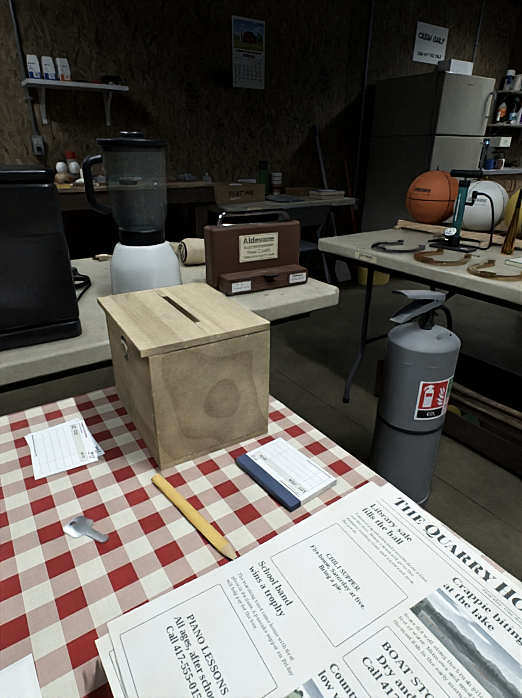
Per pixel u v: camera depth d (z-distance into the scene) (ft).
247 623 1.014
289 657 0.946
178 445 1.685
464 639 0.984
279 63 10.952
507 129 17.186
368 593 1.084
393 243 5.677
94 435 1.893
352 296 11.585
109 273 4.353
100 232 9.957
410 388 4.034
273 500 1.551
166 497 1.560
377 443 4.542
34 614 1.167
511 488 5.046
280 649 0.961
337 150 12.900
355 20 11.732
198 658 0.943
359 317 10.143
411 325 4.179
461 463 5.443
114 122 9.335
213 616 1.028
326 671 0.922
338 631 0.998
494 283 4.148
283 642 0.975
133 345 1.524
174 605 1.052
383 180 13.252
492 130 16.679
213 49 9.950
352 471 1.693
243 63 10.440
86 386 7.133
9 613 1.169
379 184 13.408
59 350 2.700
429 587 1.100
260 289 3.827
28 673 1.033
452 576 1.129
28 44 8.086
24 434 1.896
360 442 5.819
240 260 3.852
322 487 1.575
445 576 1.129
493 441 5.355
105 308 1.838
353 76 12.315
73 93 8.742
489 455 5.444
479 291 4.282
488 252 5.364
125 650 0.957
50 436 1.876
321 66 11.641
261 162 11.200
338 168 13.155
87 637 1.113
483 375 6.645
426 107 11.583
